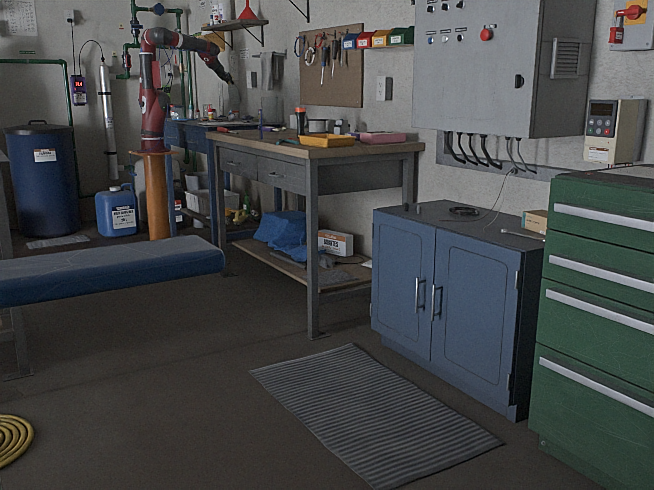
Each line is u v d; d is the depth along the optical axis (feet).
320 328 9.551
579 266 5.330
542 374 6.002
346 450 6.351
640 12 5.786
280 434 6.675
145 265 0.434
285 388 7.643
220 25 13.609
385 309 8.460
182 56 17.099
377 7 9.795
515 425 6.835
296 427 6.810
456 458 6.211
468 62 7.057
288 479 5.917
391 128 9.921
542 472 6.011
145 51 13.005
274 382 7.799
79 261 0.432
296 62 12.267
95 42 16.117
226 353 8.679
